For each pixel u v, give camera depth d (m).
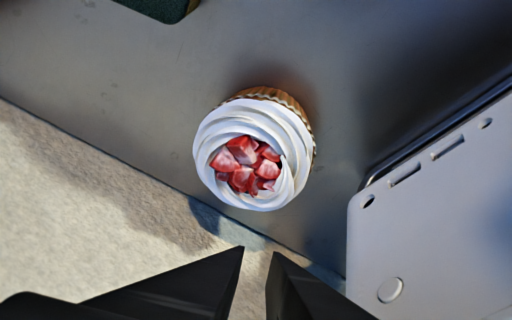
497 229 0.131
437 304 0.128
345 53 0.244
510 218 0.130
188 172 0.302
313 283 0.094
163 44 0.260
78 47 0.270
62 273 0.230
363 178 0.281
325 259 0.319
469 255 0.132
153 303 0.068
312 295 0.086
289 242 0.317
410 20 0.230
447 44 0.233
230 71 0.261
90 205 0.271
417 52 0.237
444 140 0.185
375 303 0.147
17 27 0.271
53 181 0.271
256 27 0.245
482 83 0.239
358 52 0.243
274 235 0.316
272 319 0.102
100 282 0.237
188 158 0.296
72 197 0.269
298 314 0.083
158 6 0.216
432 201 0.163
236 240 0.306
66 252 0.240
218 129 0.233
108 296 0.067
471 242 0.135
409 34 0.233
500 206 0.136
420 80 0.244
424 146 0.254
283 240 0.317
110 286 0.237
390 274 0.152
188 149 0.293
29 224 0.242
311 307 0.080
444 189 0.163
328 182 0.287
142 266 0.256
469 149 0.168
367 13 0.232
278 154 0.235
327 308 0.081
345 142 0.271
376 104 0.255
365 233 0.180
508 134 0.157
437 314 0.125
